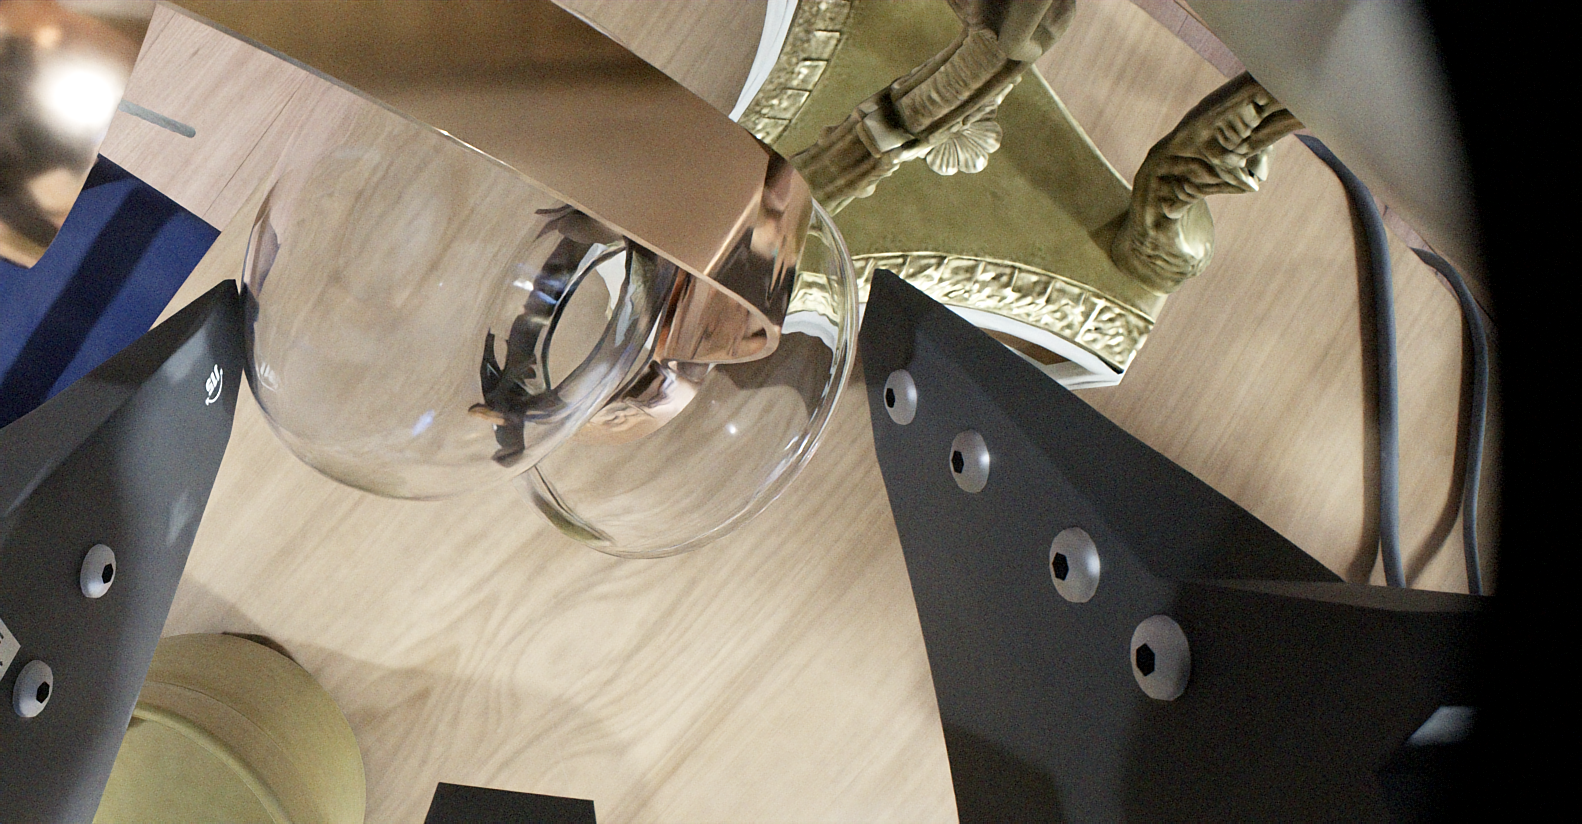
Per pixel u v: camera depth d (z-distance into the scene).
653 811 0.269
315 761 0.254
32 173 0.082
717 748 0.263
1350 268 0.183
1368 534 0.180
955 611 0.077
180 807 0.247
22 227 0.087
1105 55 0.216
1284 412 0.194
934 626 0.081
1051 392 0.067
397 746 0.300
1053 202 0.174
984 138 0.179
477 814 0.054
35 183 0.083
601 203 0.064
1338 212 0.184
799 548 0.256
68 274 0.648
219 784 0.244
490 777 0.289
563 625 0.282
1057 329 0.177
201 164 1.107
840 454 0.251
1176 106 0.207
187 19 1.116
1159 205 0.144
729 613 0.263
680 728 0.267
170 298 0.621
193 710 0.227
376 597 0.304
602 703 0.277
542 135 0.062
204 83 1.107
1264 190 0.196
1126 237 0.163
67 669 0.100
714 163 0.066
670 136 0.065
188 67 1.115
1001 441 0.068
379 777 0.302
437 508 0.297
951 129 0.137
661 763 0.269
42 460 0.095
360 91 0.058
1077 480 0.058
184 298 0.330
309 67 0.057
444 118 0.060
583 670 0.279
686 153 0.066
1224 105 0.113
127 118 1.143
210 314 0.118
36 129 0.079
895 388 0.085
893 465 0.089
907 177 0.188
